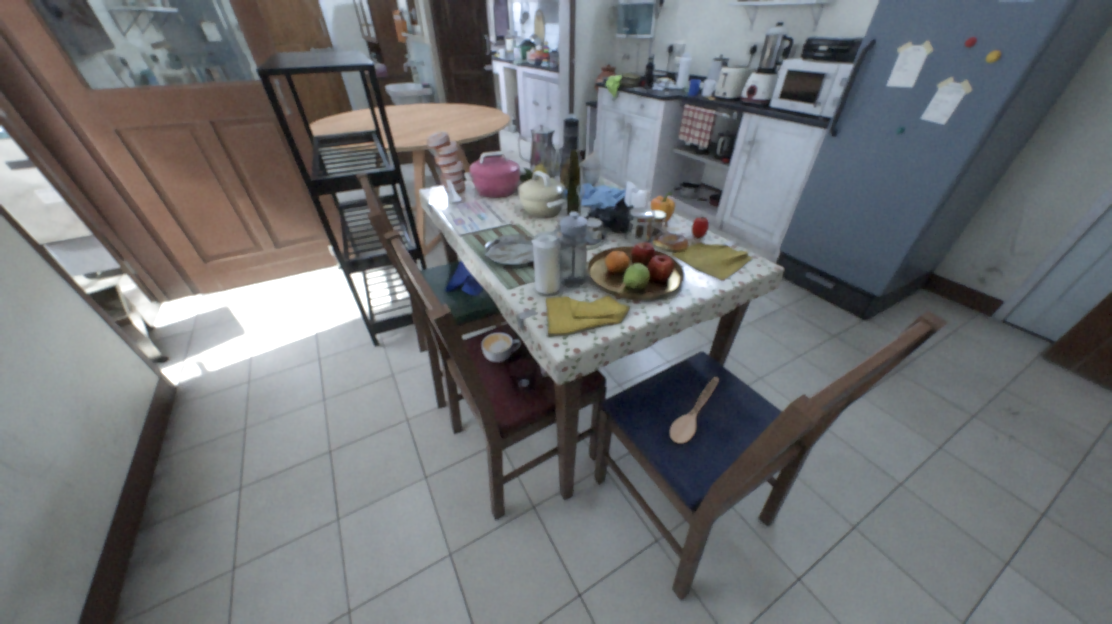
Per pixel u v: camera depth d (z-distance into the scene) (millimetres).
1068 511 1306
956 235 2068
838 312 2180
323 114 5061
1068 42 1405
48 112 1699
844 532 1257
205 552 1221
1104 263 1765
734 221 2865
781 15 2558
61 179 1825
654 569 1177
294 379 1801
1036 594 1121
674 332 985
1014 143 1720
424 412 1647
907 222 1782
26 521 961
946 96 1543
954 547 1220
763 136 2481
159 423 1562
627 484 1188
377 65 4233
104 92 1719
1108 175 1669
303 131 2126
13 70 1596
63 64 1625
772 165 2490
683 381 1181
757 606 1102
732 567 1180
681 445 1006
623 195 1473
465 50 3199
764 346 1961
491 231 1301
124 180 1903
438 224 1480
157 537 1257
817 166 2038
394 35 3720
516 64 4713
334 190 1501
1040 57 1359
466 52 3214
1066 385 1746
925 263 2063
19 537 933
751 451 664
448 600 1117
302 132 2126
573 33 3667
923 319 717
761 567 1179
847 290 2132
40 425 1083
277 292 2370
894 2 1587
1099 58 1598
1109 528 1262
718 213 2963
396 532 1265
